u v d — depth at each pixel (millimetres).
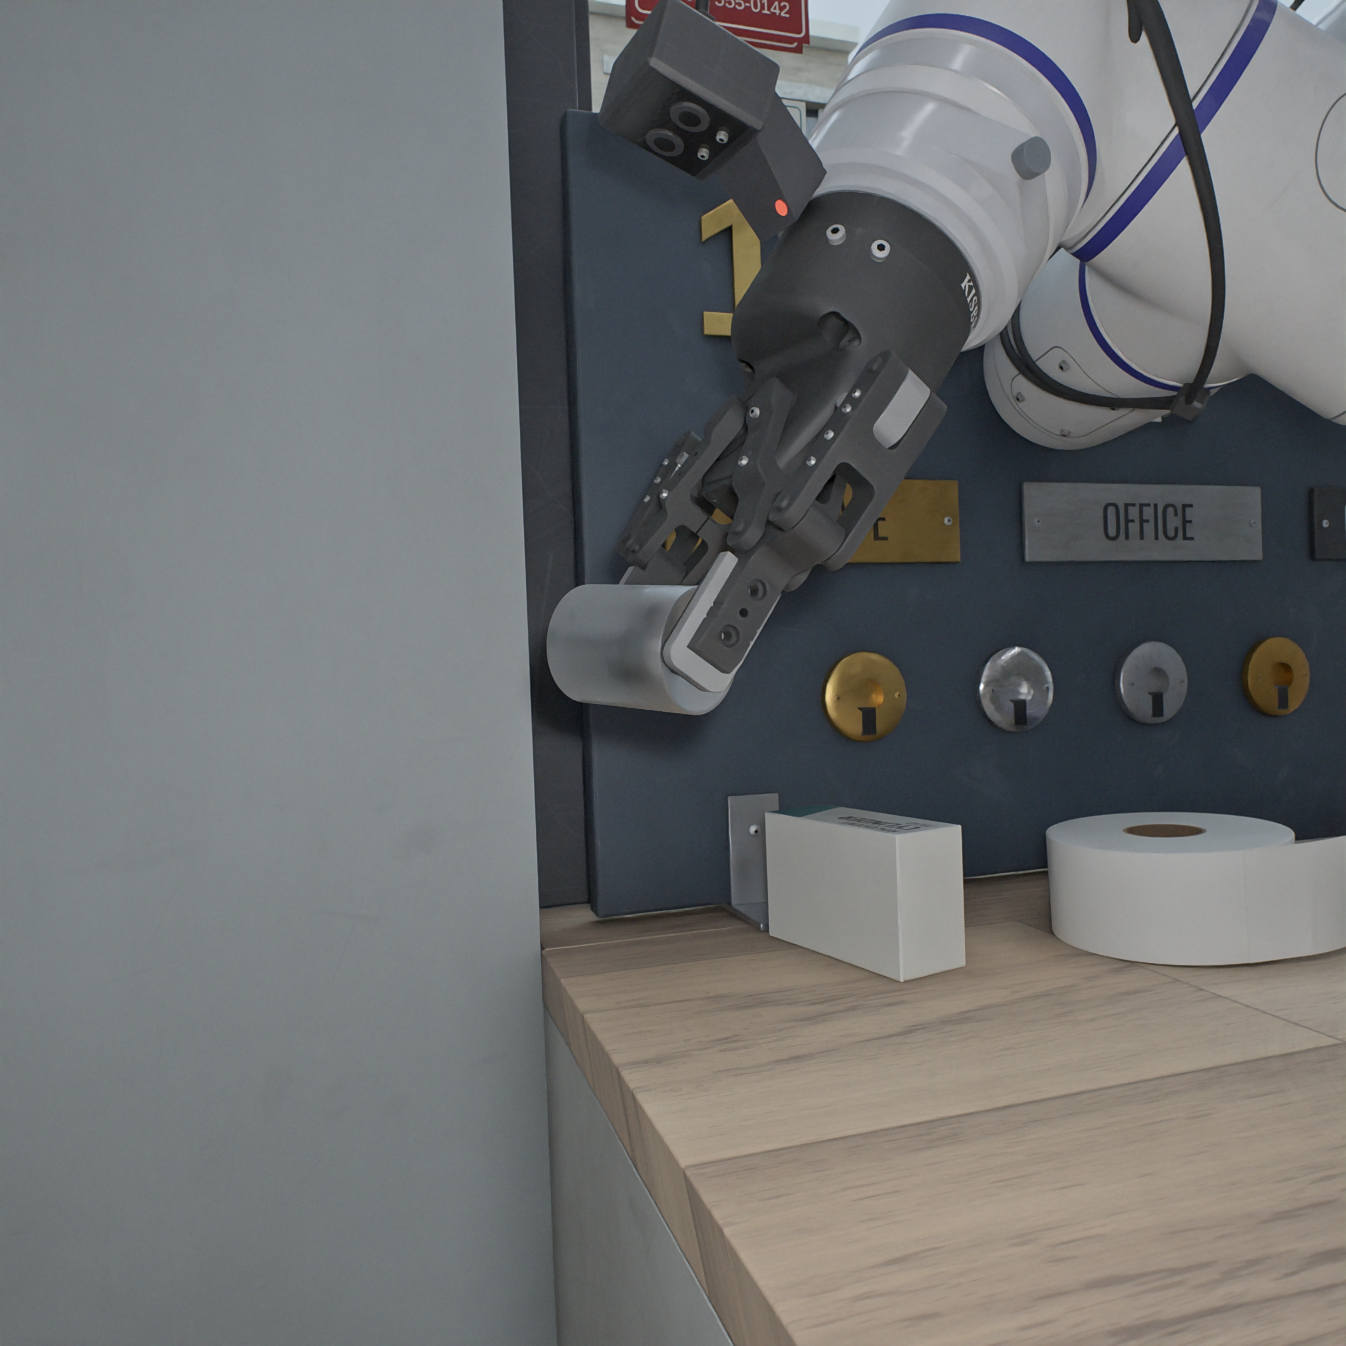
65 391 435
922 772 591
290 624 462
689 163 341
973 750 601
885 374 281
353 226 469
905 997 406
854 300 316
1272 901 428
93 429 438
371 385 471
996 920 518
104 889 440
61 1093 436
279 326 460
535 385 579
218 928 454
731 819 554
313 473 464
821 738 572
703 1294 262
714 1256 251
